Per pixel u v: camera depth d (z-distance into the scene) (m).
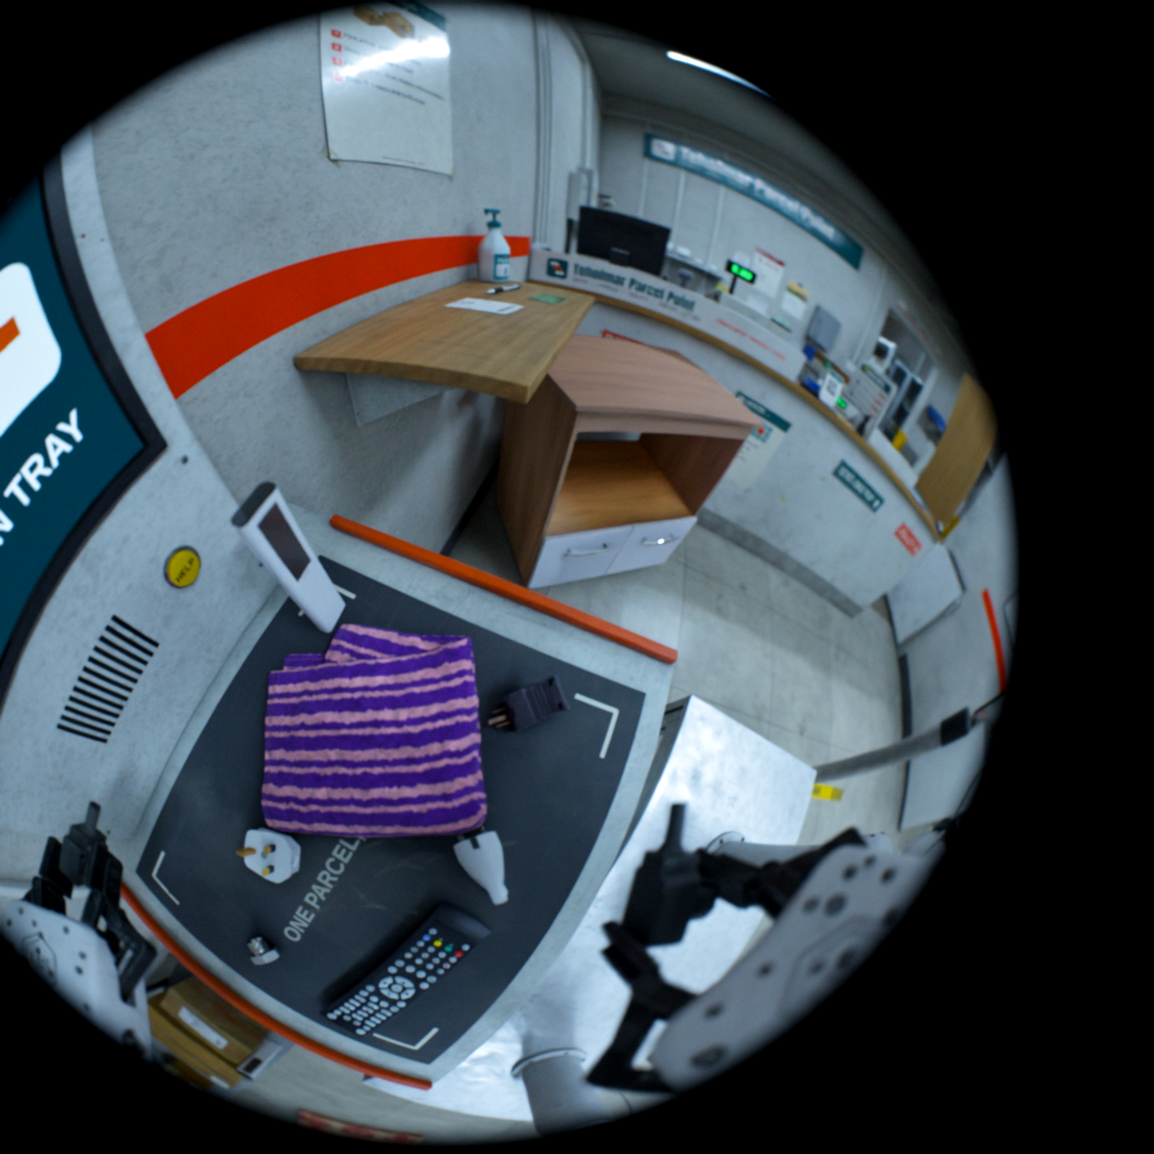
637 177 1.026
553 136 0.446
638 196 1.193
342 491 0.565
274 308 0.273
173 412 0.170
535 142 0.414
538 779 0.251
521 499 1.082
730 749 0.358
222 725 0.276
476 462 1.228
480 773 0.249
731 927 0.169
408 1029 0.095
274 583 0.355
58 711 0.119
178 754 0.254
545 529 0.931
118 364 0.109
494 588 0.345
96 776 0.150
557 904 0.182
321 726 0.253
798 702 0.874
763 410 0.816
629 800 0.232
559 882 0.195
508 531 1.314
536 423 0.822
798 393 0.641
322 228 0.247
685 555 1.324
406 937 0.169
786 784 0.293
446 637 0.320
